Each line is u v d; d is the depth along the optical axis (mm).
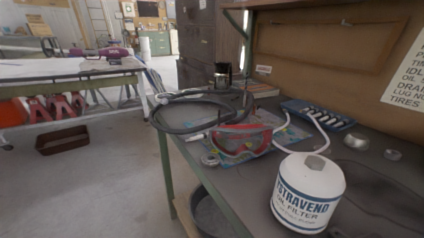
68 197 1428
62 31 6027
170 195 1156
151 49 6964
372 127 598
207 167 432
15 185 1535
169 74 4782
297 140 532
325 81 691
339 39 620
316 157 283
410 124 524
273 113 692
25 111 2060
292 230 302
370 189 378
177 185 1548
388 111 556
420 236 301
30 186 1524
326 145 496
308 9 683
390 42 496
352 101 629
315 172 268
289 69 812
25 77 1476
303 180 261
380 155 477
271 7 723
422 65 482
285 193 285
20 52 5820
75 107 2218
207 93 831
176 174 1660
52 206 1360
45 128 2336
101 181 1574
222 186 383
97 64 1976
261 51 927
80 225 1234
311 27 688
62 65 1916
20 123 1917
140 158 1846
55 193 1461
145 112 2418
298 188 263
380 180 401
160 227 1227
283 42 806
